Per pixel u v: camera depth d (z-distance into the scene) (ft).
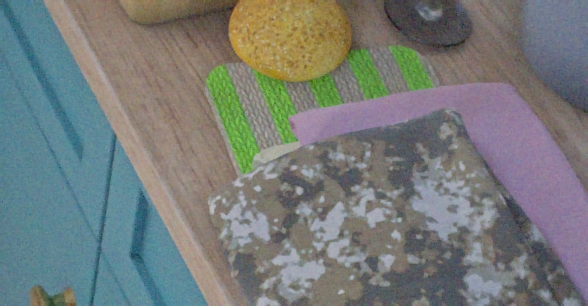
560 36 2.693
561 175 2.506
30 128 3.328
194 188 2.486
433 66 2.803
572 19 2.636
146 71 2.644
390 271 2.301
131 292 2.957
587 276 2.394
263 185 2.390
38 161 3.340
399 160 2.427
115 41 2.679
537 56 2.796
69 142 3.082
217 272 2.379
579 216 2.455
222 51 2.717
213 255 2.400
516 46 2.889
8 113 3.471
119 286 3.034
